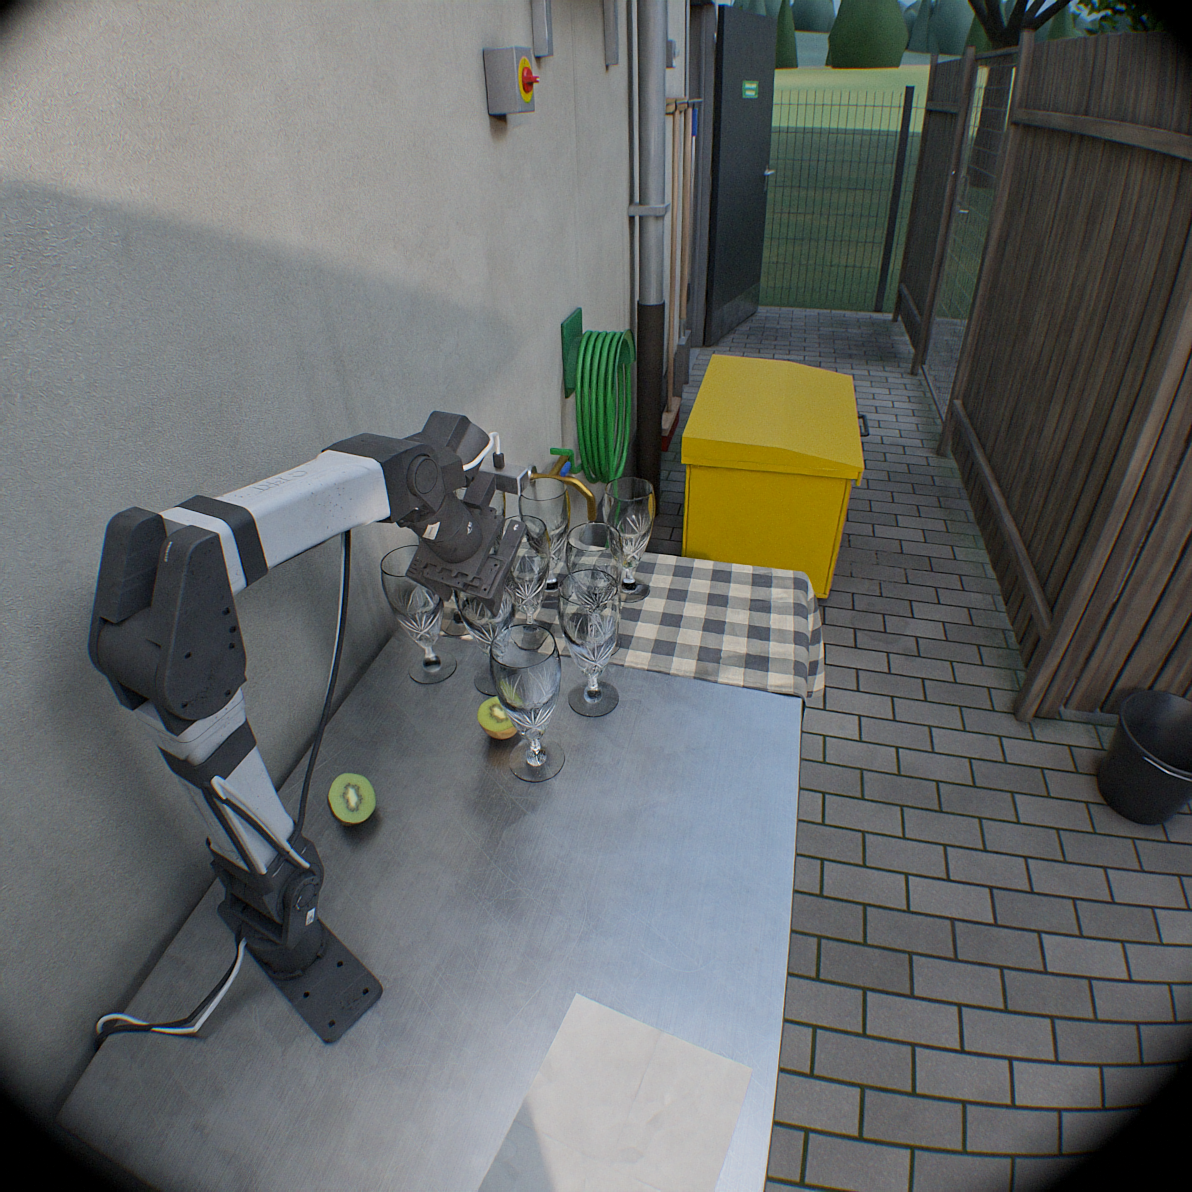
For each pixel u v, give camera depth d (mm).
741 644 985
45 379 500
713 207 4227
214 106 611
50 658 533
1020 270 2393
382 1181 481
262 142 682
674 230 2786
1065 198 1978
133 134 533
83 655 565
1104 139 1684
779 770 804
